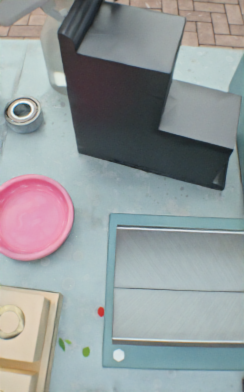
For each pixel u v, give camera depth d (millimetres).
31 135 528
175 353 385
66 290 426
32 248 441
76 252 448
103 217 470
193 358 383
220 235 353
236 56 613
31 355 327
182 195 487
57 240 425
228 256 362
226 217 473
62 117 544
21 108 538
